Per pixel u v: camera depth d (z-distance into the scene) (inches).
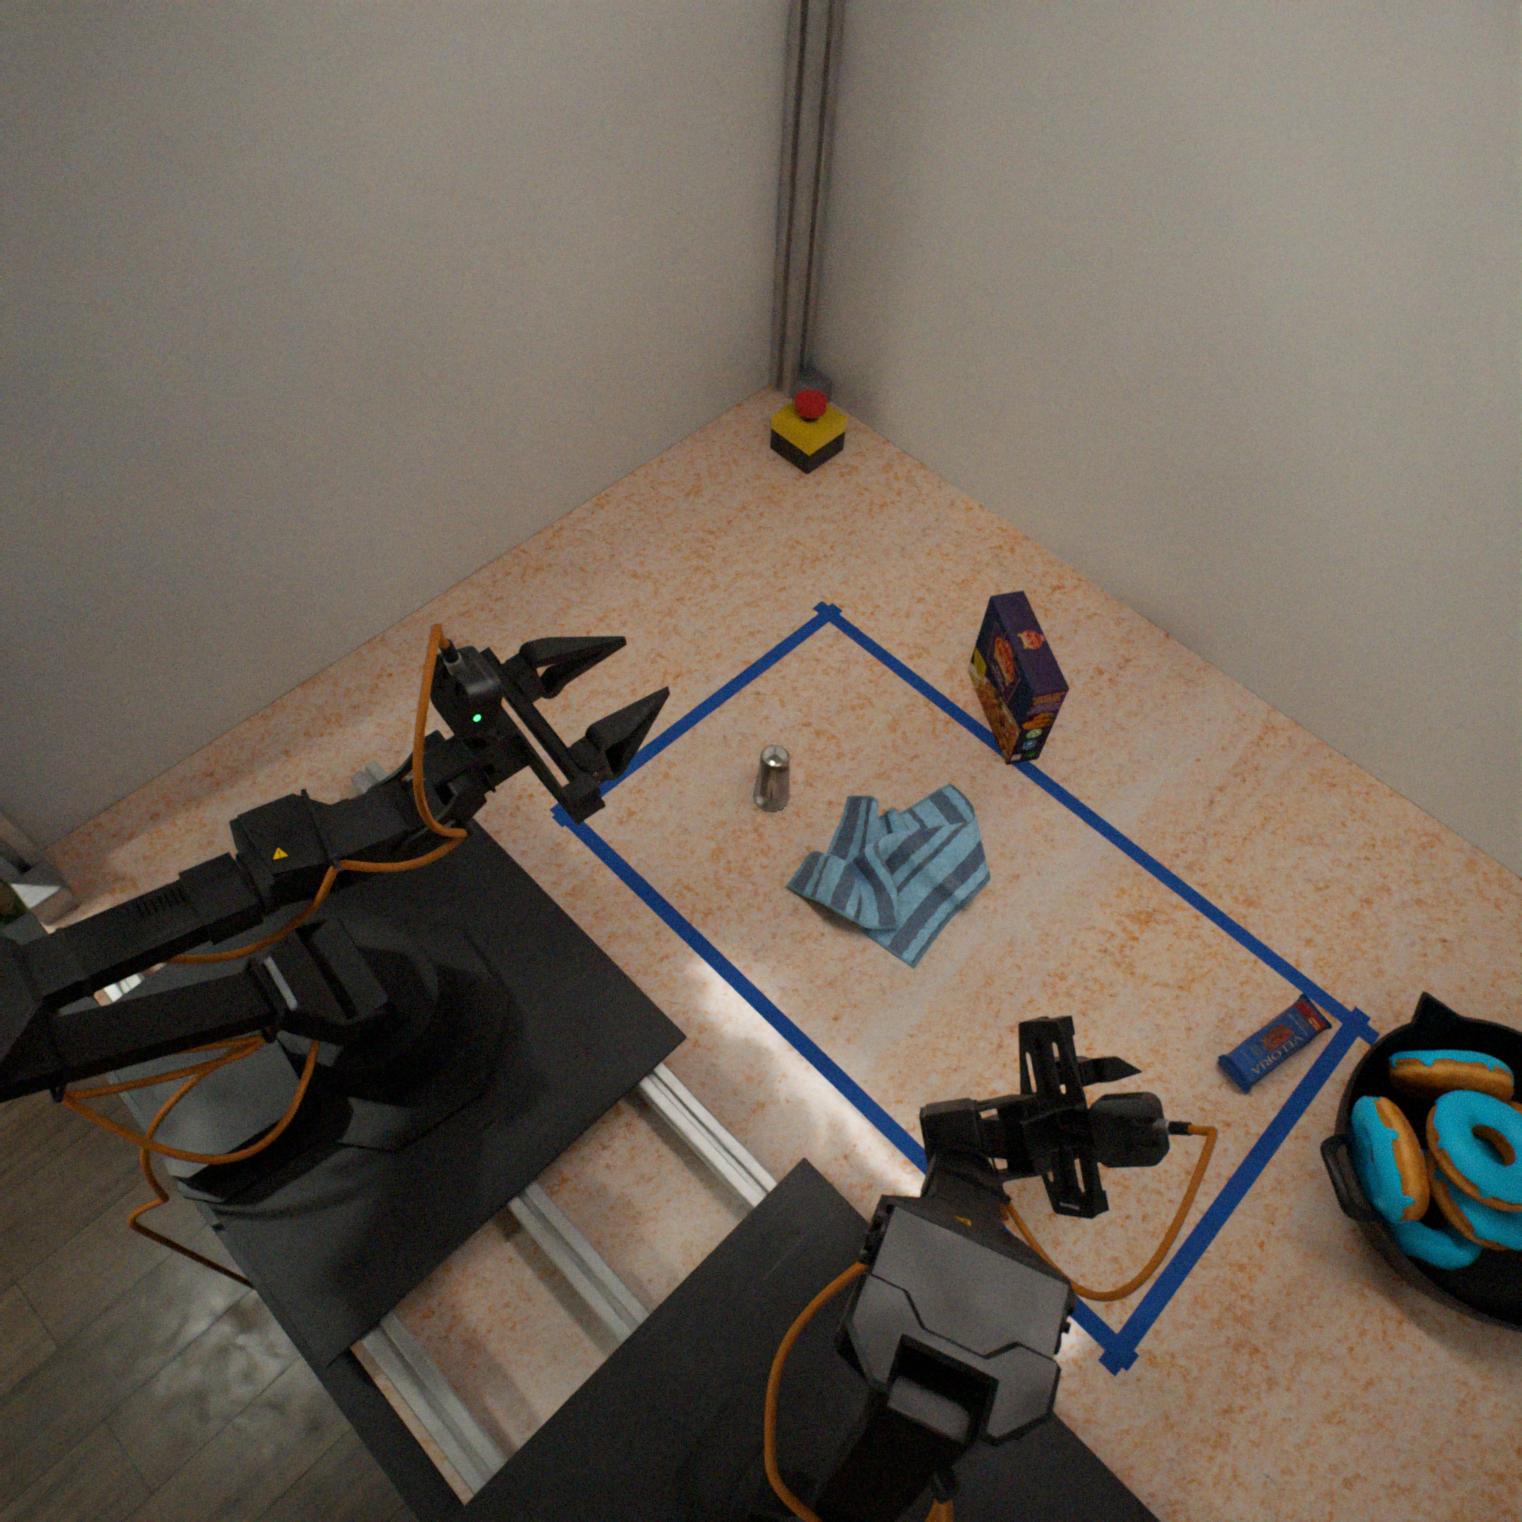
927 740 50.22
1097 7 39.17
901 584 54.86
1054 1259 39.24
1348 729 49.50
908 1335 20.81
